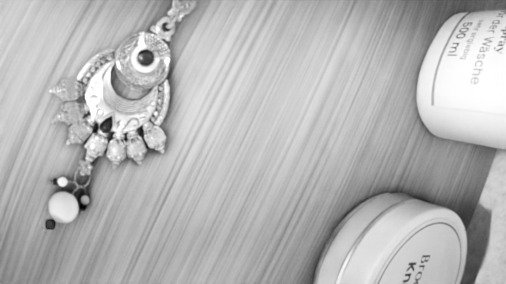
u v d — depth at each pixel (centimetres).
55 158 11.1
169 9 12.2
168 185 12.9
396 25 16.7
